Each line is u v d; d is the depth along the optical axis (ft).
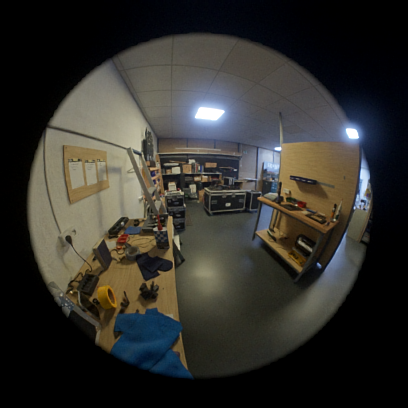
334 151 2.682
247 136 12.742
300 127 6.264
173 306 1.320
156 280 1.764
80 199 1.889
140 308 1.191
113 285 1.453
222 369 1.052
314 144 3.674
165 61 2.094
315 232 4.191
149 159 8.379
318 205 4.043
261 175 19.807
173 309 1.271
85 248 1.906
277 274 4.236
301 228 5.148
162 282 1.739
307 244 4.246
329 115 2.877
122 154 4.336
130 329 0.803
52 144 0.838
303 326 1.583
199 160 16.467
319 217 3.249
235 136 13.470
